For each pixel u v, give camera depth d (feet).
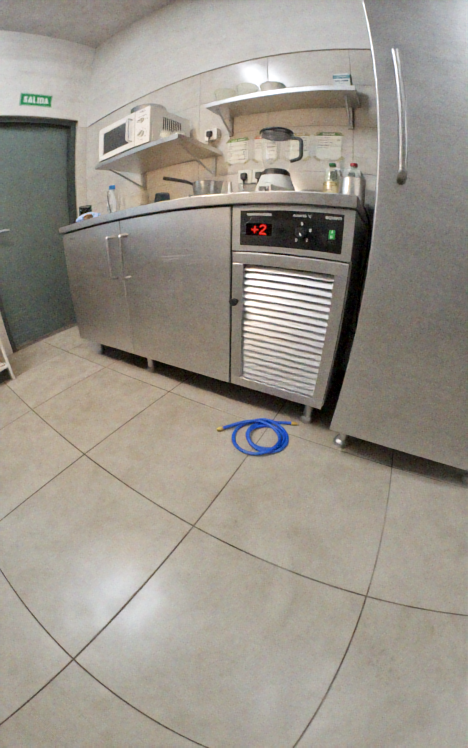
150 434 3.318
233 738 0.567
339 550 1.963
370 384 2.268
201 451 3.094
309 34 1.527
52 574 1.587
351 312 3.614
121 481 2.638
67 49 2.042
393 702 0.632
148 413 3.693
